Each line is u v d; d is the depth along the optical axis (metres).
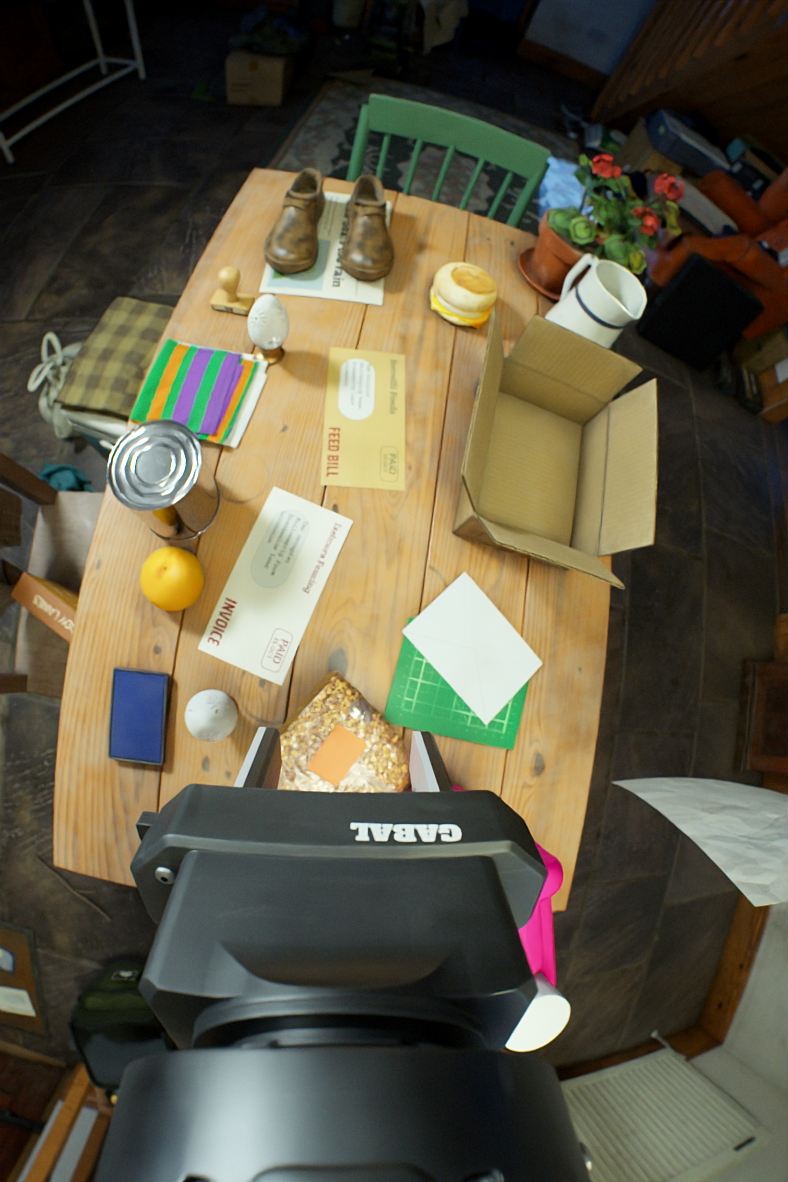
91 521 0.755
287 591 0.536
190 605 0.510
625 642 1.503
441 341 0.624
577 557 0.504
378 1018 0.061
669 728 1.512
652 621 1.540
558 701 0.599
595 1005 1.335
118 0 1.168
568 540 0.624
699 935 1.469
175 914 0.080
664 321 1.593
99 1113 0.717
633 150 1.706
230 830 0.104
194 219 1.330
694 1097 0.925
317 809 0.116
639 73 1.383
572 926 1.349
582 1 1.508
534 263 0.651
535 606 0.606
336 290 0.593
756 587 1.707
